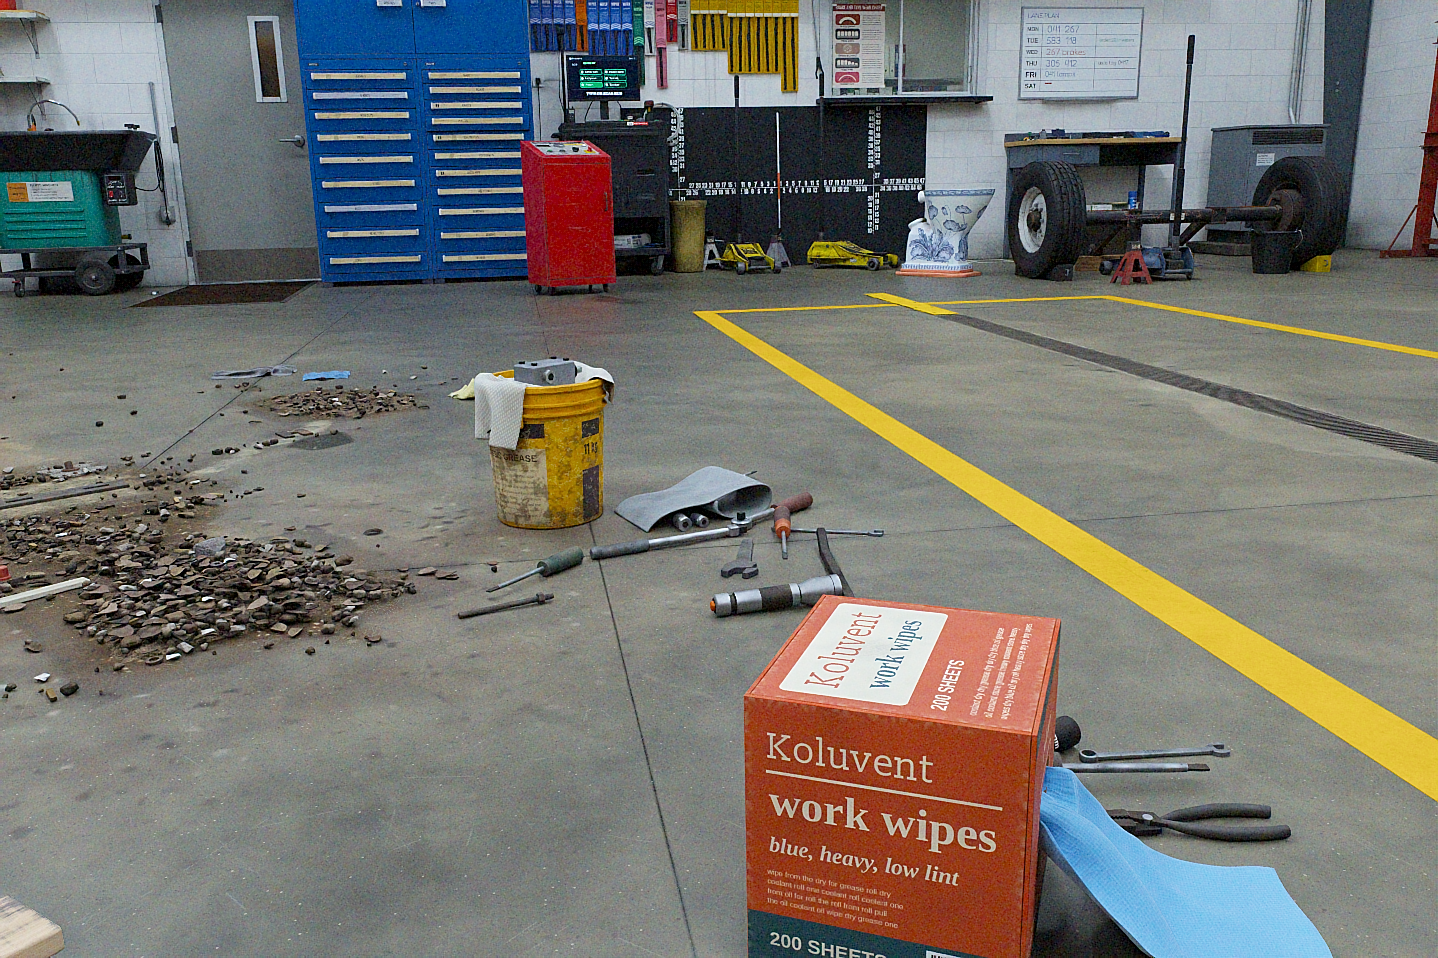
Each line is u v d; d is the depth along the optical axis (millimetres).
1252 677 1468
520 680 1510
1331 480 2405
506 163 8023
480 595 1831
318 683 1514
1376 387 3434
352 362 4410
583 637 1650
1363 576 1829
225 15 8145
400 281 8141
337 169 7849
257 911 1034
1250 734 1320
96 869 1104
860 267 8827
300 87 8338
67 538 2157
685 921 1006
